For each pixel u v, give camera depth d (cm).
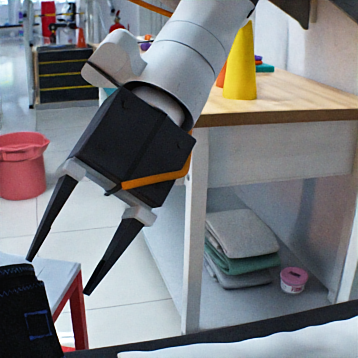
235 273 120.6
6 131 370.2
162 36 41.1
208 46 40.2
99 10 484.5
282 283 122.4
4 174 237.2
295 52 132.7
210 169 95.6
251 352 49.4
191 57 39.3
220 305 118.3
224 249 121.6
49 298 88.3
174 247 146.5
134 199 38.9
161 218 165.4
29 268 37.1
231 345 51.0
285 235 152.2
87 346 109.3
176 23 41.0
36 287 36.3
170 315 154.7
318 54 120.7
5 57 881.9
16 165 234.4
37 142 256.2
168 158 38.8
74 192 252.5
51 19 1312.0
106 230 211.9
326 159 101.1
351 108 91.9
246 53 93.0
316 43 120.8
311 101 96.0
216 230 126.1
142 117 38.2
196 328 107.5
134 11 352.4
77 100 451.7
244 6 41.6
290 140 97.1
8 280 34.0
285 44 137.8
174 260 139.3
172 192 186.6
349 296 94.1
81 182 265.7
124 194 38.6
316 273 133.9
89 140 36.3
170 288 126.0
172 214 168.2
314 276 128.8
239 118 87.1
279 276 129.7
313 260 135.3
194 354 49.3
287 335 51.6
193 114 39.6
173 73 38.4
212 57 40.6
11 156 230.9
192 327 107.1
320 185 128.2
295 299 119.2
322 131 98.0
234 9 41.3
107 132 36.9
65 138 347.1
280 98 98.1
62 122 391.2
